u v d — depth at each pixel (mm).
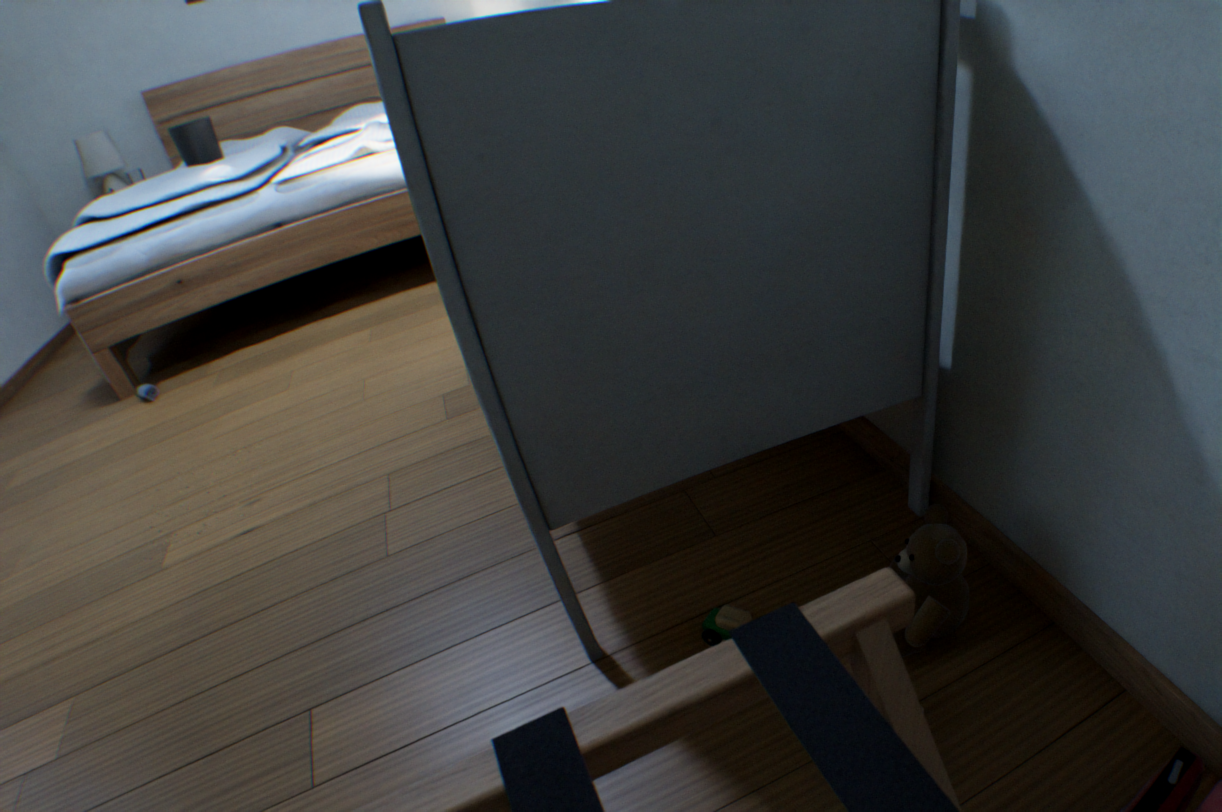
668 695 353
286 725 851
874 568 1133
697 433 864
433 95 467
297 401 1606
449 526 1200
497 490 1283
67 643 925
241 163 1849
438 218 528
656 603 1067
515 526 1201
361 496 1272
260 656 944
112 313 1560
